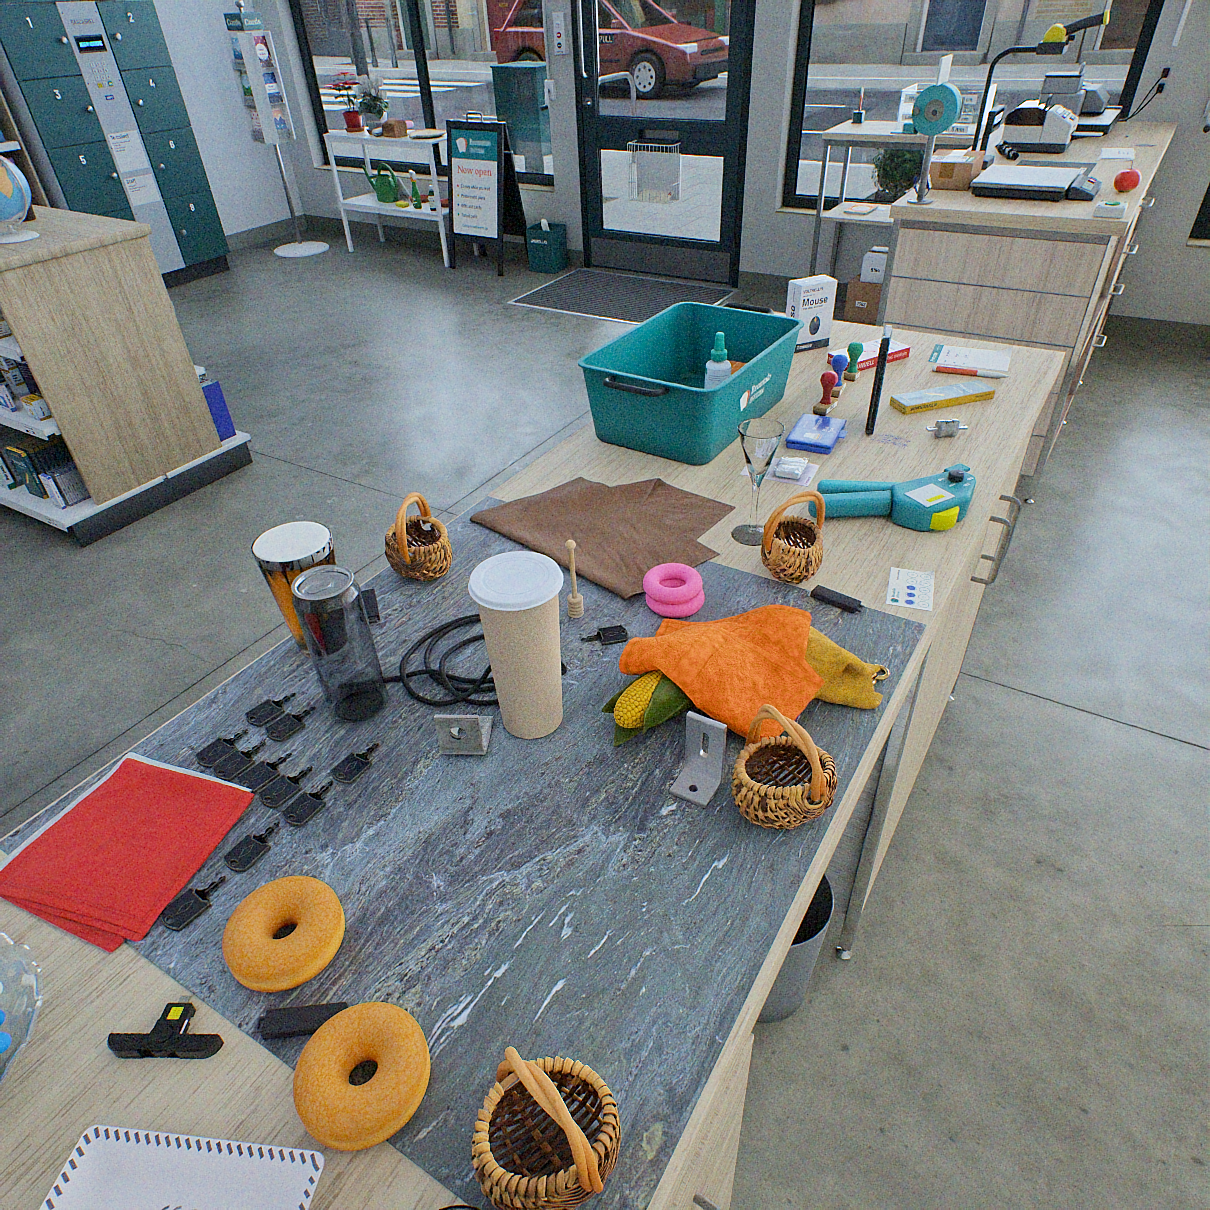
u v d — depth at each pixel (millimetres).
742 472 1336
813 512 1198
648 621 1035
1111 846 1872
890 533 1179
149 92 5130
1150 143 3372
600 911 717
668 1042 628
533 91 5503
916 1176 1381
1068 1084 1485
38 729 2290
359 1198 558
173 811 811
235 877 758
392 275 5712
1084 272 2586
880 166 4839
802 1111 1462
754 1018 667
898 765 1335
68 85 4765
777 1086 1495
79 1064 635
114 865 764
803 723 886
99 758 2195
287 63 6092
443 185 5946
